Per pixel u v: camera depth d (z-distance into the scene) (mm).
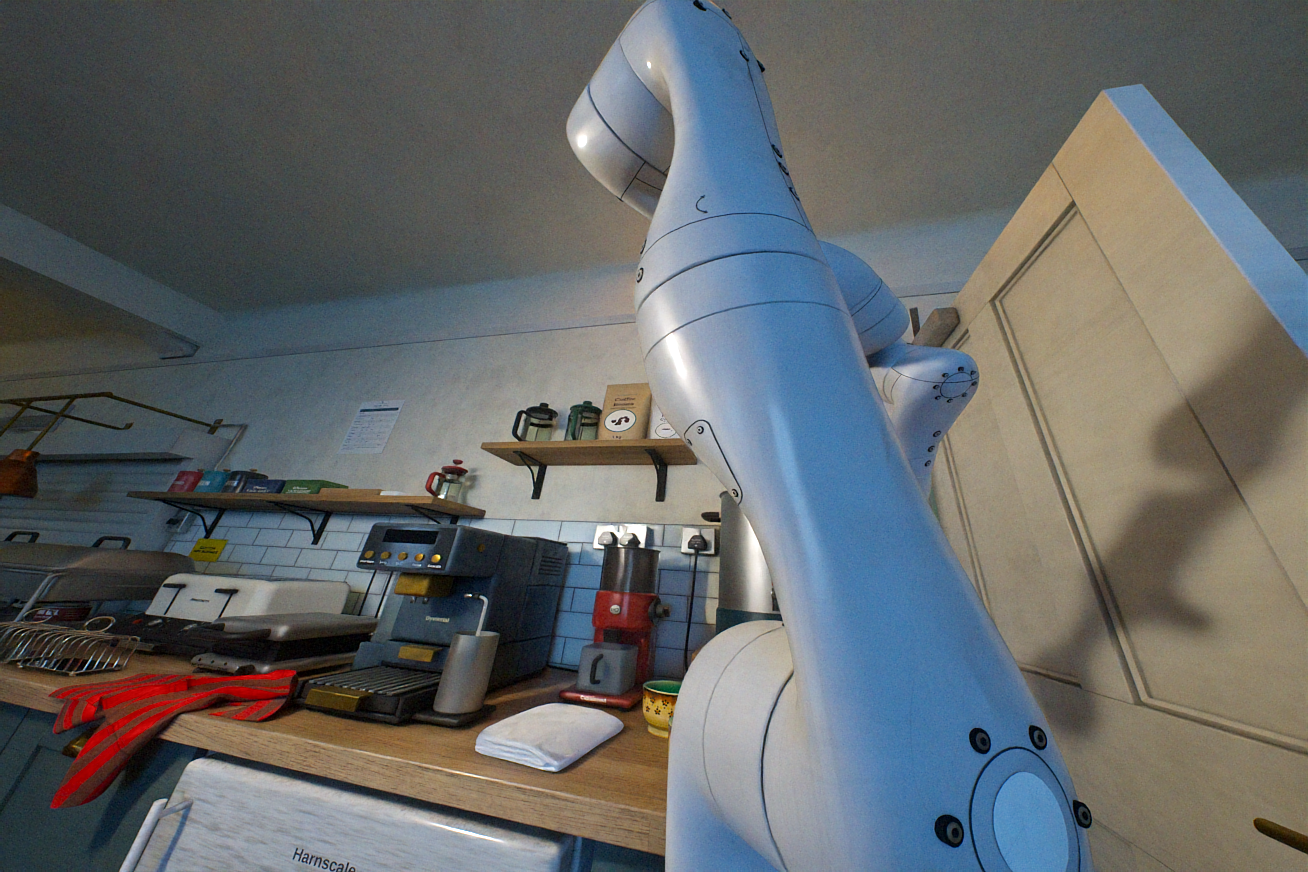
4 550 1093
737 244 165
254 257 1884
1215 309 422
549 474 1380
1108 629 553
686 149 187
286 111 1259
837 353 152
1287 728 378
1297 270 390
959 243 1437
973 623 125
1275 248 404
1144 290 498
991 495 840
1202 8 919
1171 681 482
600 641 928
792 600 120
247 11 1034
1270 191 1260
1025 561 737
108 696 632
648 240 193
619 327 1624
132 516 1692
